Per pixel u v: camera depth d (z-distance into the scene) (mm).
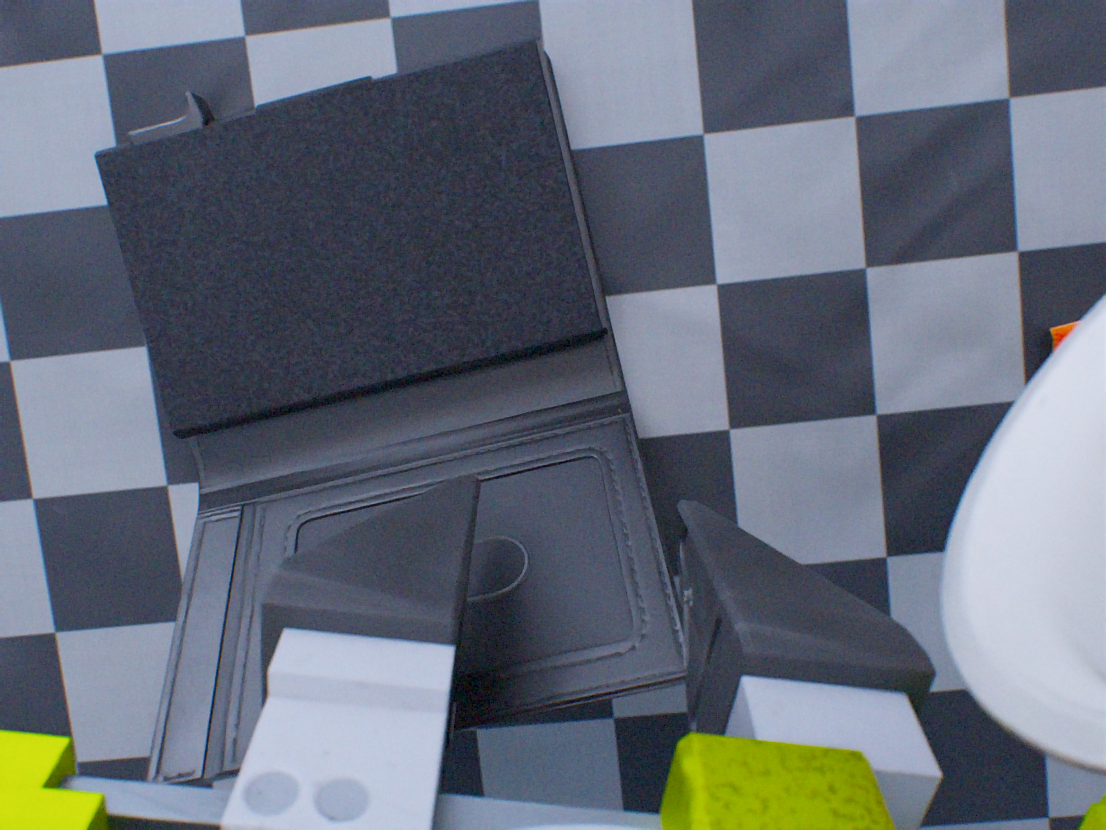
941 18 201
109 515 221
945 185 204
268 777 110
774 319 209
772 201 206
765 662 127
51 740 123
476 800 115
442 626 125
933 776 117
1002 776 218
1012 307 206
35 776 118
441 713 121
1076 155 202
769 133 205
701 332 210
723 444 213
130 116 211
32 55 211
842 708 125
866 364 209
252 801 107
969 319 207
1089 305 206
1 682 227
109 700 226
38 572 224
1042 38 200
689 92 205
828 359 209
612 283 210
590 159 207
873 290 207
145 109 211
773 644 129
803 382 210
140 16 209
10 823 112
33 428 220
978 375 208
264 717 117
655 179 207
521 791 224
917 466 211
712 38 203
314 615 124
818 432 211
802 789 105
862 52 202
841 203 206
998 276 206
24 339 218
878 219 206
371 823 106
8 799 115
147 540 222
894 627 138
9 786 117
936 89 202
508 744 223
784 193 206
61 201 214
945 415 210
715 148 206
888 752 119
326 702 120
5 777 118
